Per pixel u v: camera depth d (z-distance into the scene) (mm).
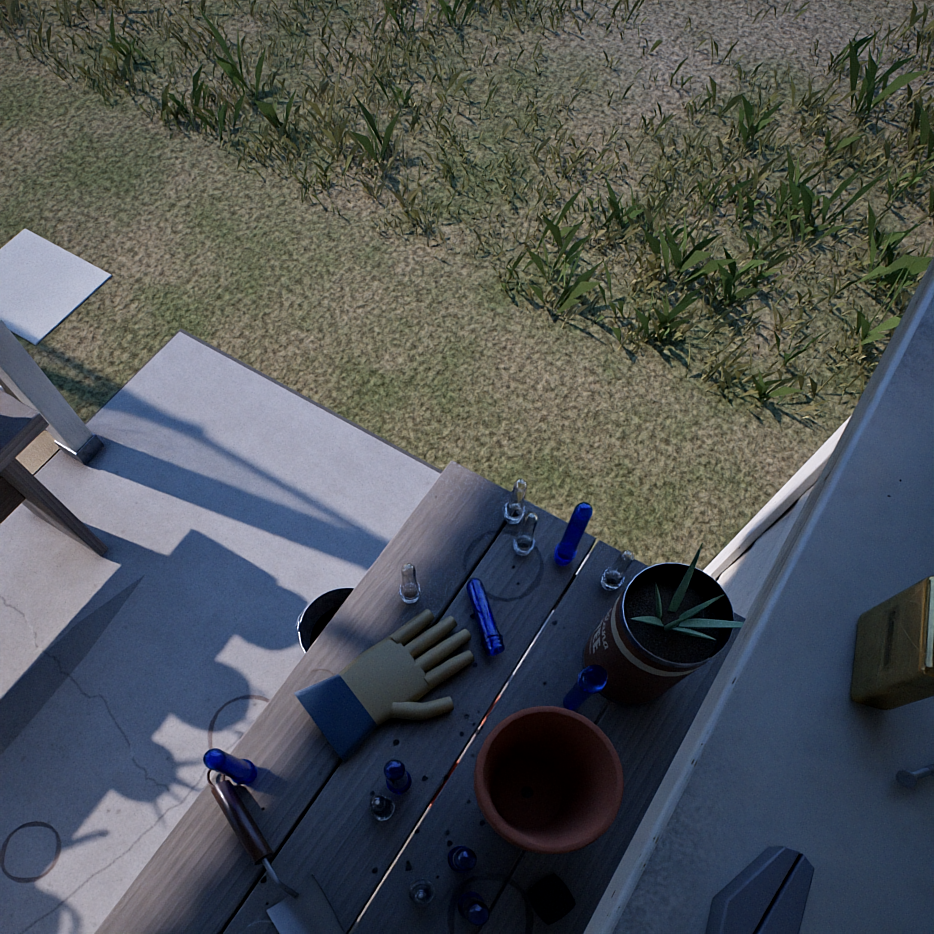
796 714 202
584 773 620
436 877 661
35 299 1979
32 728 1543
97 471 1783
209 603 1657
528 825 671
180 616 1644
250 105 2329
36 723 1547
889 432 238
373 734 710
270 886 656
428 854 669
